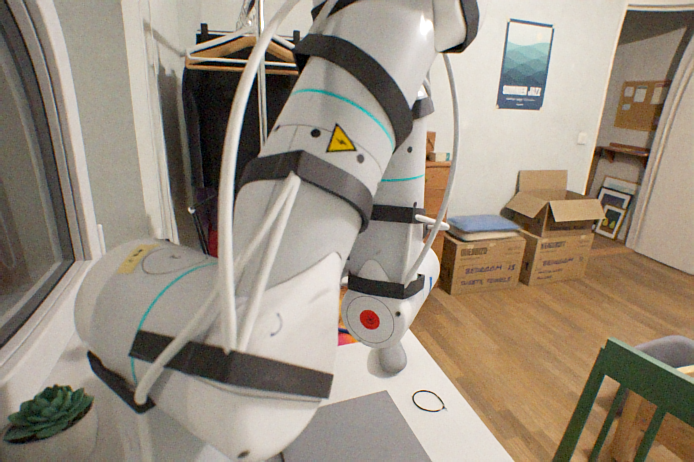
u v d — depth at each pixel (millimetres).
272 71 1234
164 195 1257
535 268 2943
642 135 3880
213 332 246
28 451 454
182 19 2055
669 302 2830
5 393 498
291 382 261
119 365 286
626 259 3607
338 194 289
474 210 3058
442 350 2179
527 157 3047
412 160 480
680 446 1331
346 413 718
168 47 1588
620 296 2891
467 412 764
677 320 2590
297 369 267
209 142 1369
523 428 1679
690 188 3284
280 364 249
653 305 2775
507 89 2795
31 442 454
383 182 480
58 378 639
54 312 643
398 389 815
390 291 509
